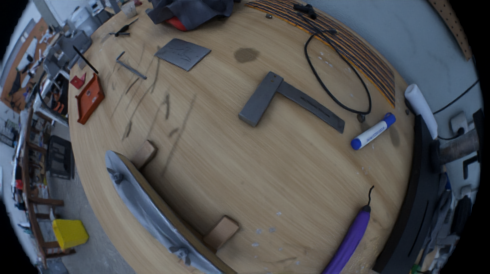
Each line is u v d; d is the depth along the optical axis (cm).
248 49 19.3
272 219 11.9
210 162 13.8
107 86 17.6
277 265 9.9
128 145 14.2
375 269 6.2
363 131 15.0
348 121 15.5
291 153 14.1
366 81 18.4
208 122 15.2
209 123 15.2
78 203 77.4
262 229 11.5
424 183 8.5
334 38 21.7
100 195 11.6
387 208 10.9
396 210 10.5
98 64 20.3
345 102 16.5
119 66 19.1
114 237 9.9
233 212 12.1
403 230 6.8
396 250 5.7
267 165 13.7
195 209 12.1
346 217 11.4
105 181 12.4
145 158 12.9
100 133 14.6
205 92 16.5
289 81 17.3
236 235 11.3
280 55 19.0
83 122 14.7
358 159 13.7
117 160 10.1
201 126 15.1
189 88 16.8
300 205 12.3
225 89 16.7
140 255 9.5
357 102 16.6
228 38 20.3
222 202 12.5
